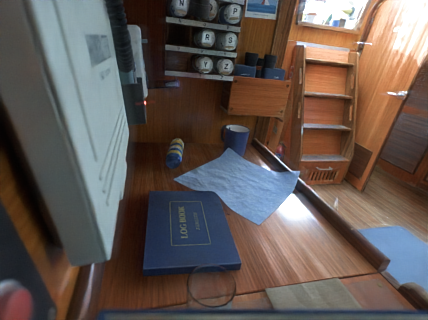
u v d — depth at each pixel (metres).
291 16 0.766
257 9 0.740
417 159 2.677
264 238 0.479
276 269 0.413
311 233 0.508
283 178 0.704
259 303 0.353
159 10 0.683
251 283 0.382
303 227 0.523
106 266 0.380
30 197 0.116
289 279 0.397
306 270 0.418
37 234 0.118
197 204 0.527
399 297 0.391
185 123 0.855
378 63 2.277
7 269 0.089
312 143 2.456
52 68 0.088
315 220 0.550
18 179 0.108
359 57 2.508
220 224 0.476
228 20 0.605
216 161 0.769
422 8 1.907
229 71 0.658
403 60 2.036
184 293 0.354
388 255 1.680
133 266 0.386
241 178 0.687
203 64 0.635
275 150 2.580
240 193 0.615
